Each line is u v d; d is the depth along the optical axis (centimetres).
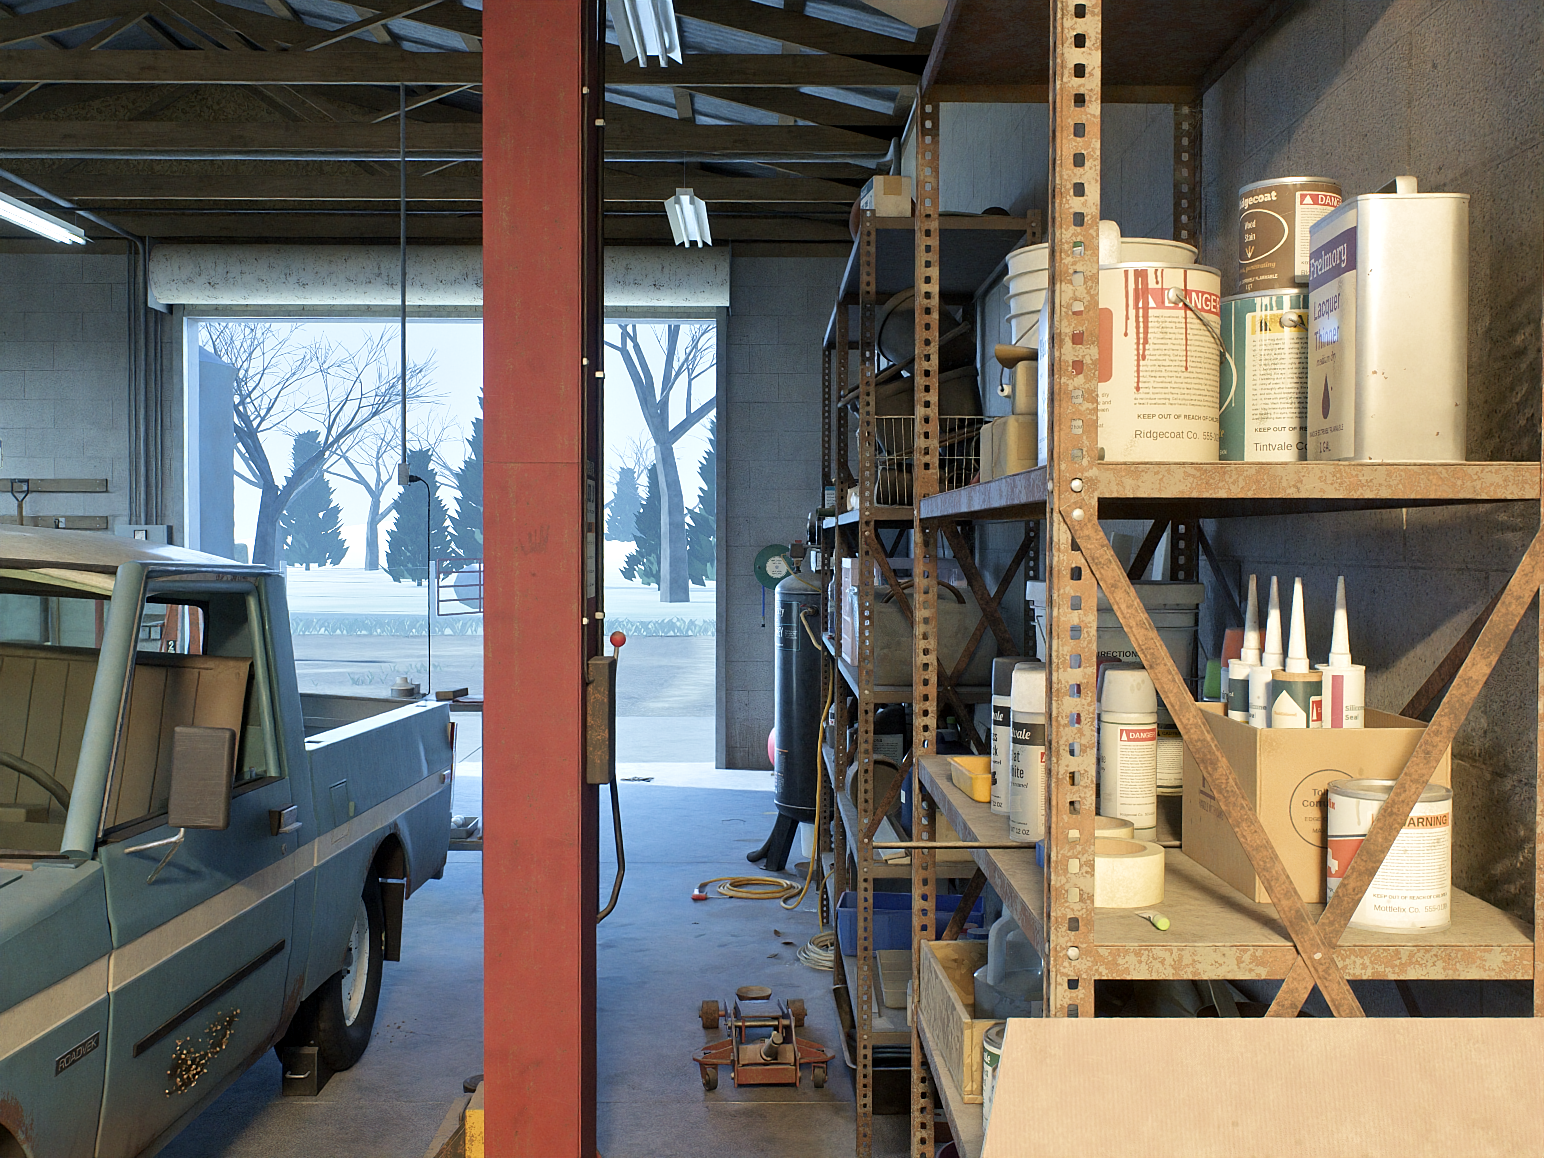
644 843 824.0
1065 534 134.9
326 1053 450.5
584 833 325.4
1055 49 136.2
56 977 251.4
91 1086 268.1
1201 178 252.3
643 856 789.8
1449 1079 133.1
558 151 316.4
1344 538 196.5
